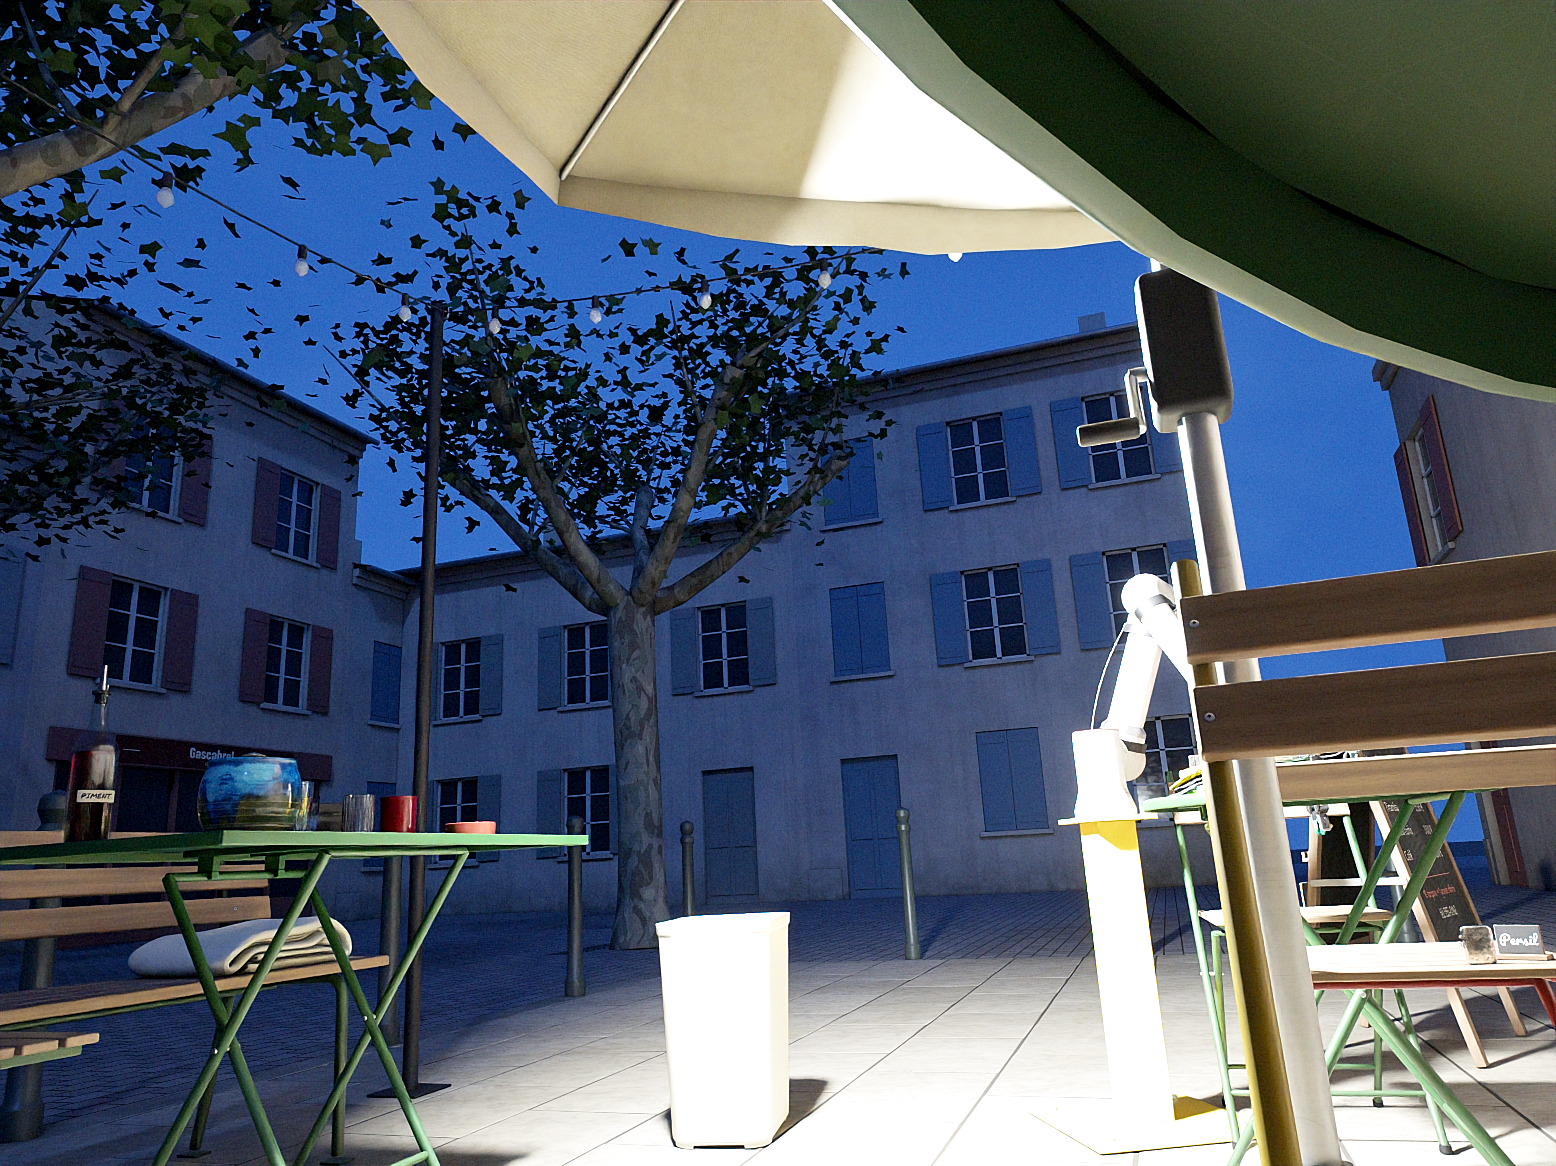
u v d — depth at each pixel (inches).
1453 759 50.27
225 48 184.50
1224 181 4.80
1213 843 23.44
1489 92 4.64
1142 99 4.46
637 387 380.86
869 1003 186.95
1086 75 4.08
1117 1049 97.48
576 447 374.99
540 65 78.27
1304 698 24.02
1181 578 27.93
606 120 86.21
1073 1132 92.95
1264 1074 20.05
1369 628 24.54
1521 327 6.18
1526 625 23.51
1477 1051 112.24
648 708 375.10
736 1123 95.45
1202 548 40.40
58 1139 113.23
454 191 353.82
